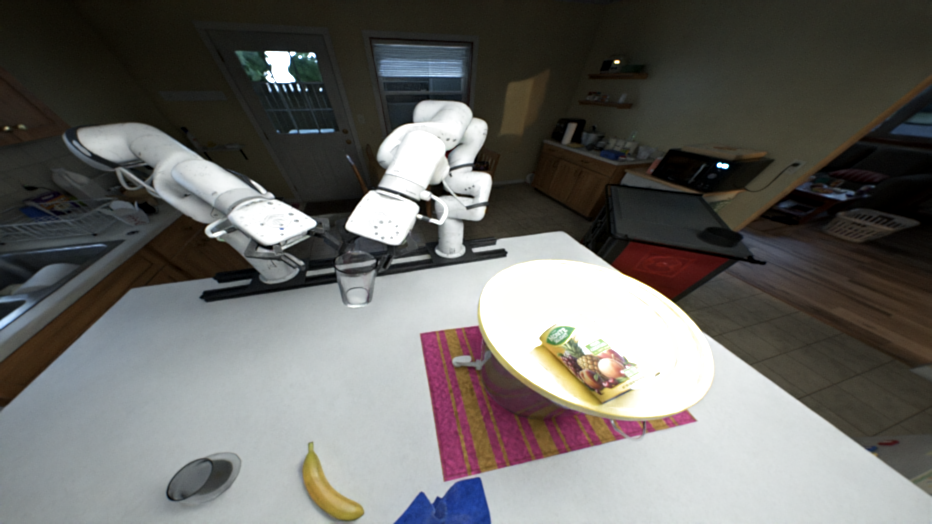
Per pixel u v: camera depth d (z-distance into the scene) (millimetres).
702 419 558
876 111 1379
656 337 363
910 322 1771
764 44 1685
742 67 1804
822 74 1507
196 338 722
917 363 1510
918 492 461
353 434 529
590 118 3089
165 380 621
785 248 2554
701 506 443
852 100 1437
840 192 2786
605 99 2723
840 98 1471
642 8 2292
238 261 1921
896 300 1950
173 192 479
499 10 2405
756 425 549
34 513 430
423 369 649
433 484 465
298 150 2920
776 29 1624
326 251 2448
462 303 843
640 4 2299
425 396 594
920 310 1865
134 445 511
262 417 555
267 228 416
